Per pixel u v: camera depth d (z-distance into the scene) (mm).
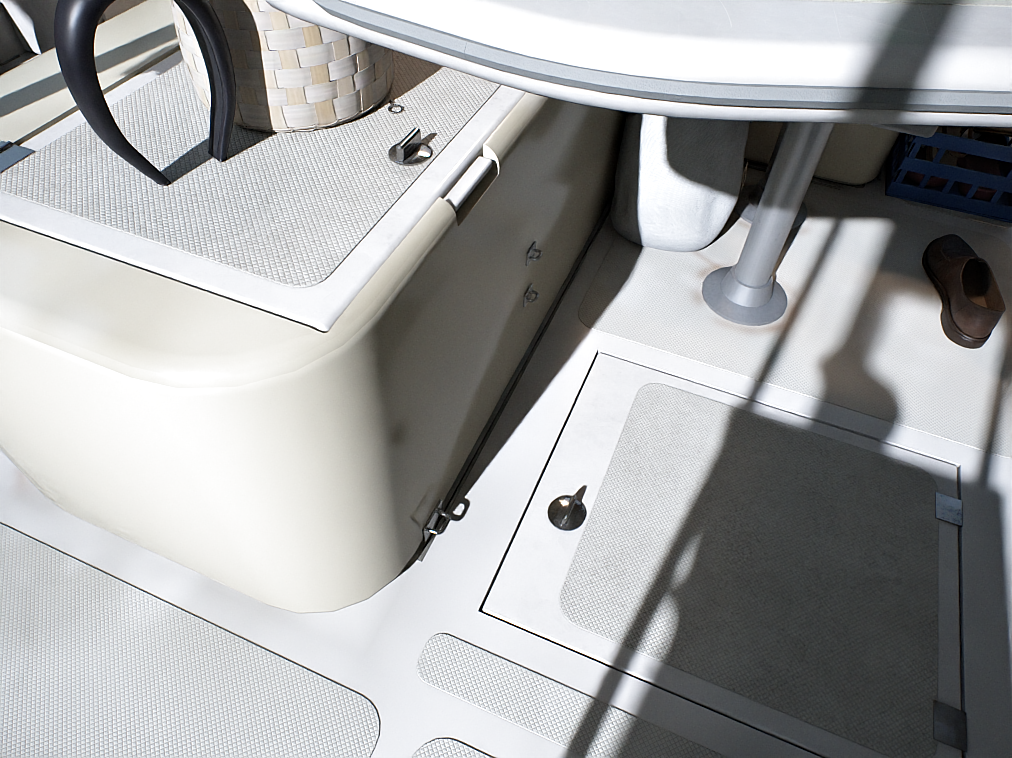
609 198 1361
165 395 502
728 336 1157
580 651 814
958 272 1192
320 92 664
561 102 840
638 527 919
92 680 773
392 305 569
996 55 244
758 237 1100
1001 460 1011
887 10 264
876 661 814
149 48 803
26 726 741
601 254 1289
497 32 255
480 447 992
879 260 1301
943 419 1056
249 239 582
